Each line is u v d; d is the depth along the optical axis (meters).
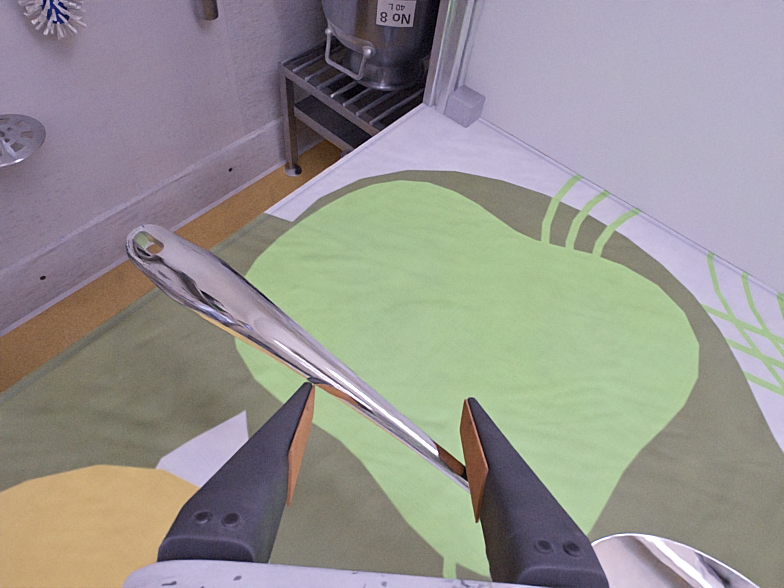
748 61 0.497
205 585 0.104
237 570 0.108
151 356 0.487
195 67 1.313
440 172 0.673
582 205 0.666
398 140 0.699
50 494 0.413
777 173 0.540
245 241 0.576
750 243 0.604
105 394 0.462
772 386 0.542
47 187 1.205
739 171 0.563
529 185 0.677
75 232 1.329
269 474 0.143
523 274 0.591
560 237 0.630
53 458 0.428
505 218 0.638
